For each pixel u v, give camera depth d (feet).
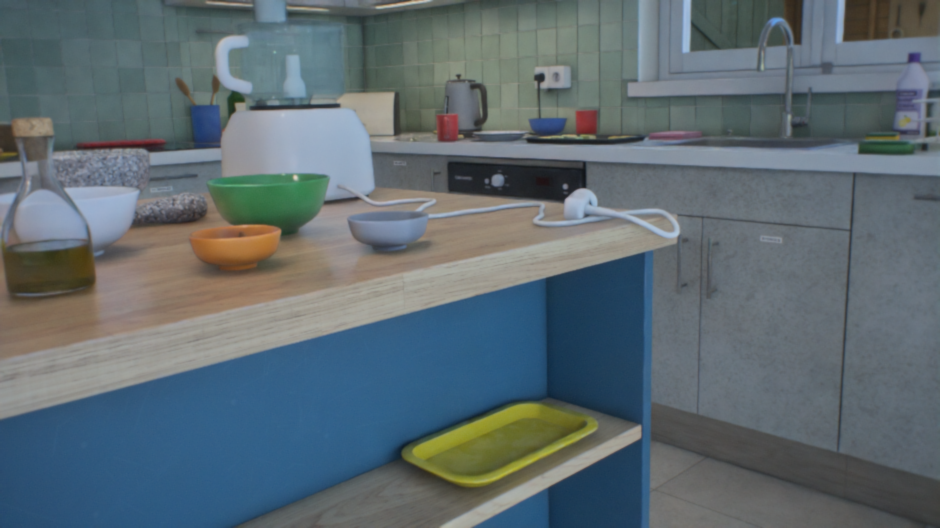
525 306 3.998
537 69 10.907
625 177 8.144
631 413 3.852
